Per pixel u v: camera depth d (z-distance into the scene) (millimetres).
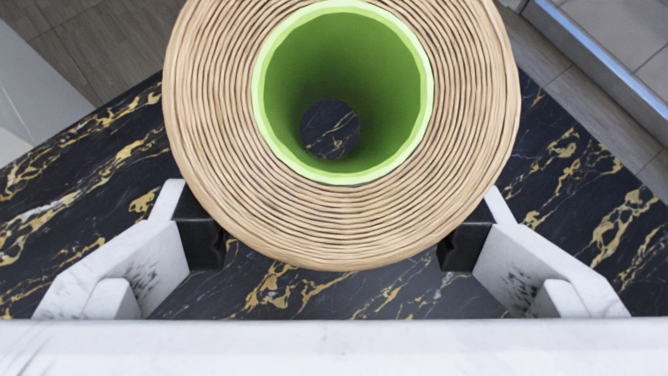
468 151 72
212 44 68
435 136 71
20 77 747
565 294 76
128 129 505
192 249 94
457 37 69
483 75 70
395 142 79
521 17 1609
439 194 71
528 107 534
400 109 86
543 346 59
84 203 473
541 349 58
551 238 478
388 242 72
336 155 503
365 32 75
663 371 56
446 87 70
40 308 68
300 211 71
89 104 1247
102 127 505
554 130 524
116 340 56
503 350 58
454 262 101
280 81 85
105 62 1481
